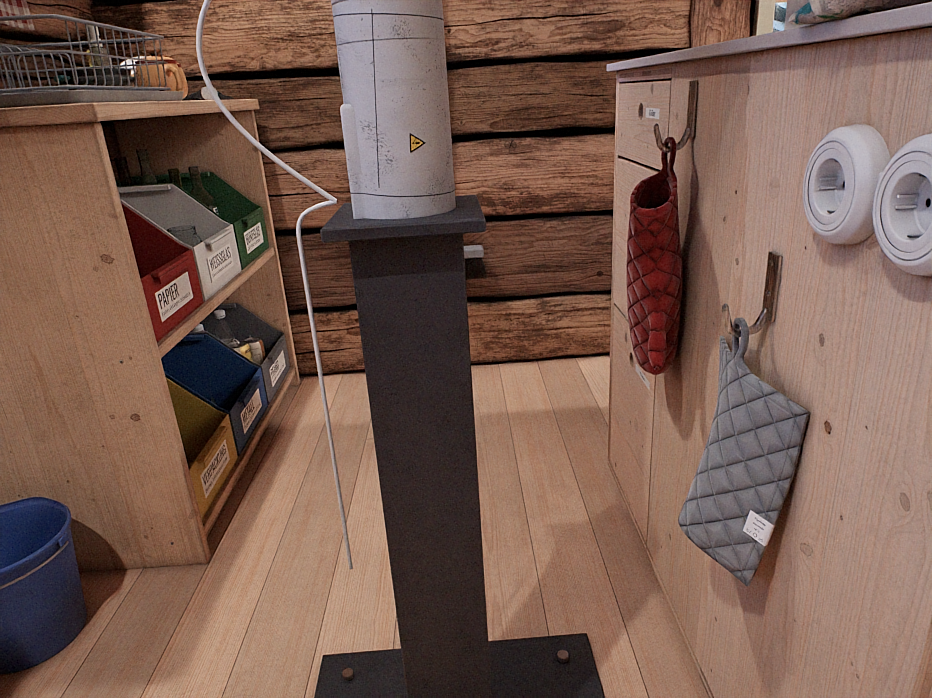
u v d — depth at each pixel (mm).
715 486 655
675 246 801
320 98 1885
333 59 1850
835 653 546
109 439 1219
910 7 389
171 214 1640
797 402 582
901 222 414
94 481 1251
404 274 569
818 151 489
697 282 808
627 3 1823
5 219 1064
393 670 1043
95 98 1054
